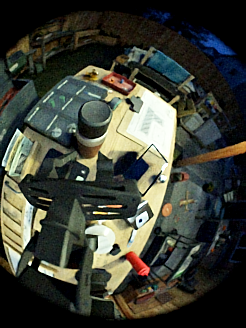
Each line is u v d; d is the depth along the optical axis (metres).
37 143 0.321
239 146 0.557
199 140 1.998
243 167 4.953
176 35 0.963
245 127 2.410
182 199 1.634
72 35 0.820
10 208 0.231
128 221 0.385
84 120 0.169
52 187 0.082
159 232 1.255
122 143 0.486
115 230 0.403
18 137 0.231
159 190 0.512
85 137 0.221
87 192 0.086
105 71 0.551
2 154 0.658
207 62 1.408
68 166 0.162
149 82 1.598
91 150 0.292
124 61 1.080
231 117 2.861
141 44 1.961
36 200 0.094
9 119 0.598
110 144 0.466
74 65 1.415
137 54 1.119
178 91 1.388
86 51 1.632
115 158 0.463
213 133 1.667
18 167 0.254
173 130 0.626
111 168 0.121
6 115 0.517
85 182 0.103
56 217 0.068
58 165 0.128
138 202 0.097
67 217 0.071
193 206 1.774
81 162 0.411
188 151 1.944
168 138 0.589
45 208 0.103
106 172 0.117
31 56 0.589
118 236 0.401
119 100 0.438
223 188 2.737
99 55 1.728
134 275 0.998
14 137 0.229
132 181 0.109
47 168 0.114
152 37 1.507
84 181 0.104
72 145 0.409
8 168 0.214
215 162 2.555
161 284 0.862
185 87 1.467
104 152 0.451
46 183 0.079
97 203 0.094
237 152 0.601
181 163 1.493
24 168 0.287
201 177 2.018
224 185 2.835
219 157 0.873
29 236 0.237
